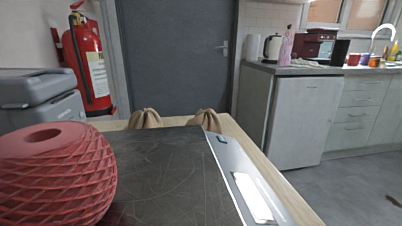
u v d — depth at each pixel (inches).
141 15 61.42
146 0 60.23
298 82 51.53
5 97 10.42
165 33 64.99
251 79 62.66
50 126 5.27
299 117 56.12
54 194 4.14
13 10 22.58
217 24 67.80
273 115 54.24
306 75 54.64
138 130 11.33
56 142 4.48
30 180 3.92
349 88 58.46
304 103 54.64
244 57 70.30
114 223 5.59
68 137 4.72
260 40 69.32
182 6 63.17
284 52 51.85
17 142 4.43
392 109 66.46
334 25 75.73
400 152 78.28
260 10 65.41
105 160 5.31
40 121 11.25
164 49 66.80
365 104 62.55
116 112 64.85
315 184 59.19
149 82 69.78
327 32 56.92
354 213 49.36
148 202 6.34
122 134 10.81
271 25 68.22
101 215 5.37
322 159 71.34
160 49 66.50
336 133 64.43
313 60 59.09
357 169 66.86
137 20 61.68
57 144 4.40
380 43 82.11
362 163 70.33
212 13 66.08
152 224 5.59
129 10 60.17
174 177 7.53
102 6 55.09
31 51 25.21
